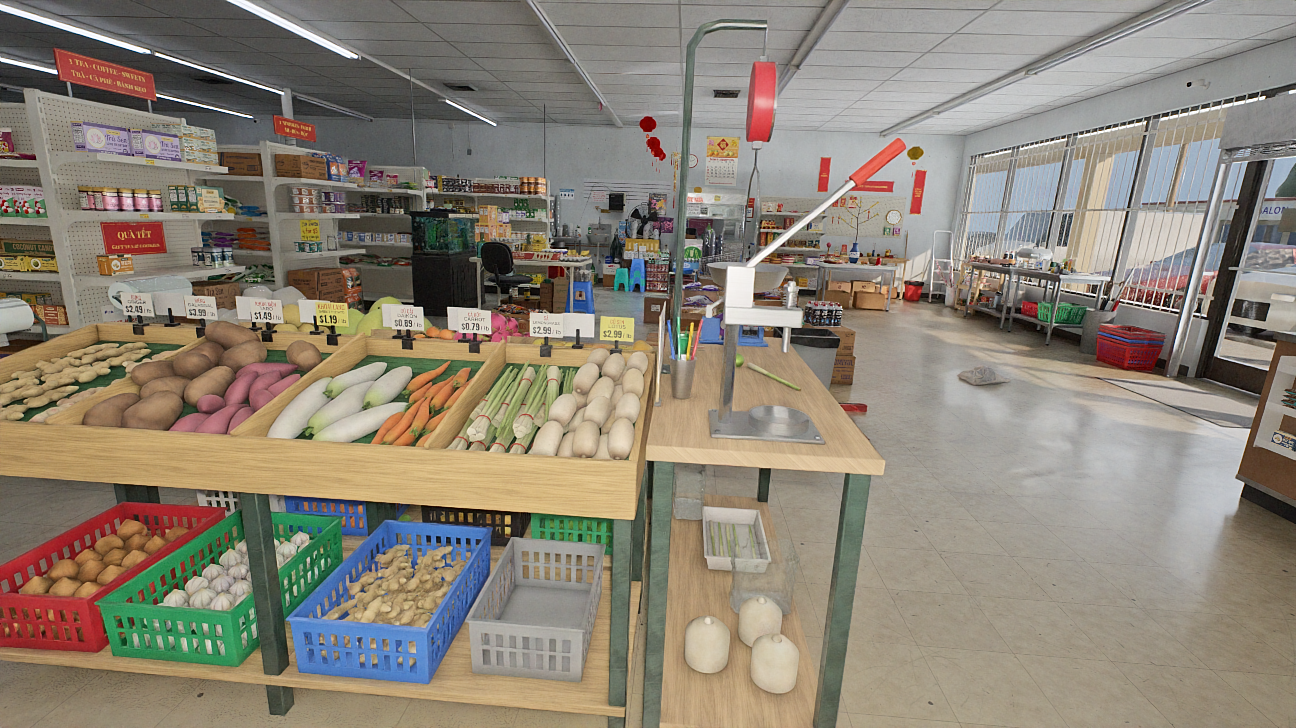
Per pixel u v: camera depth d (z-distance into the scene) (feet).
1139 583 7.645
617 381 5.528
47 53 24.066
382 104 32.967
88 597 5.101
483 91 28.266
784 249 37.801
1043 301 26.546
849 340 16.455
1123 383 17.889
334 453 4.411
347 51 20.877
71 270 10.737
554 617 5.901
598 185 37.826
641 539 6.436
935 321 28.581
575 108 31.829
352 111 35.239
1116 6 14.683
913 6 15.232
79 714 5.098
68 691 5.329
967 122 31.349
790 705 4.956
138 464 4.555
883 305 31.563
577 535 7.015
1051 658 6.233
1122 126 23.013
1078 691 5.798
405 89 28.536
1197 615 7.042
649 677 4.633
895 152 3.997
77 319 10.912
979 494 10.038
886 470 10.875
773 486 10.031
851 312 30.439
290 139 29.783
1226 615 7.063
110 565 5.766
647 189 37.668
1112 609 7.091
